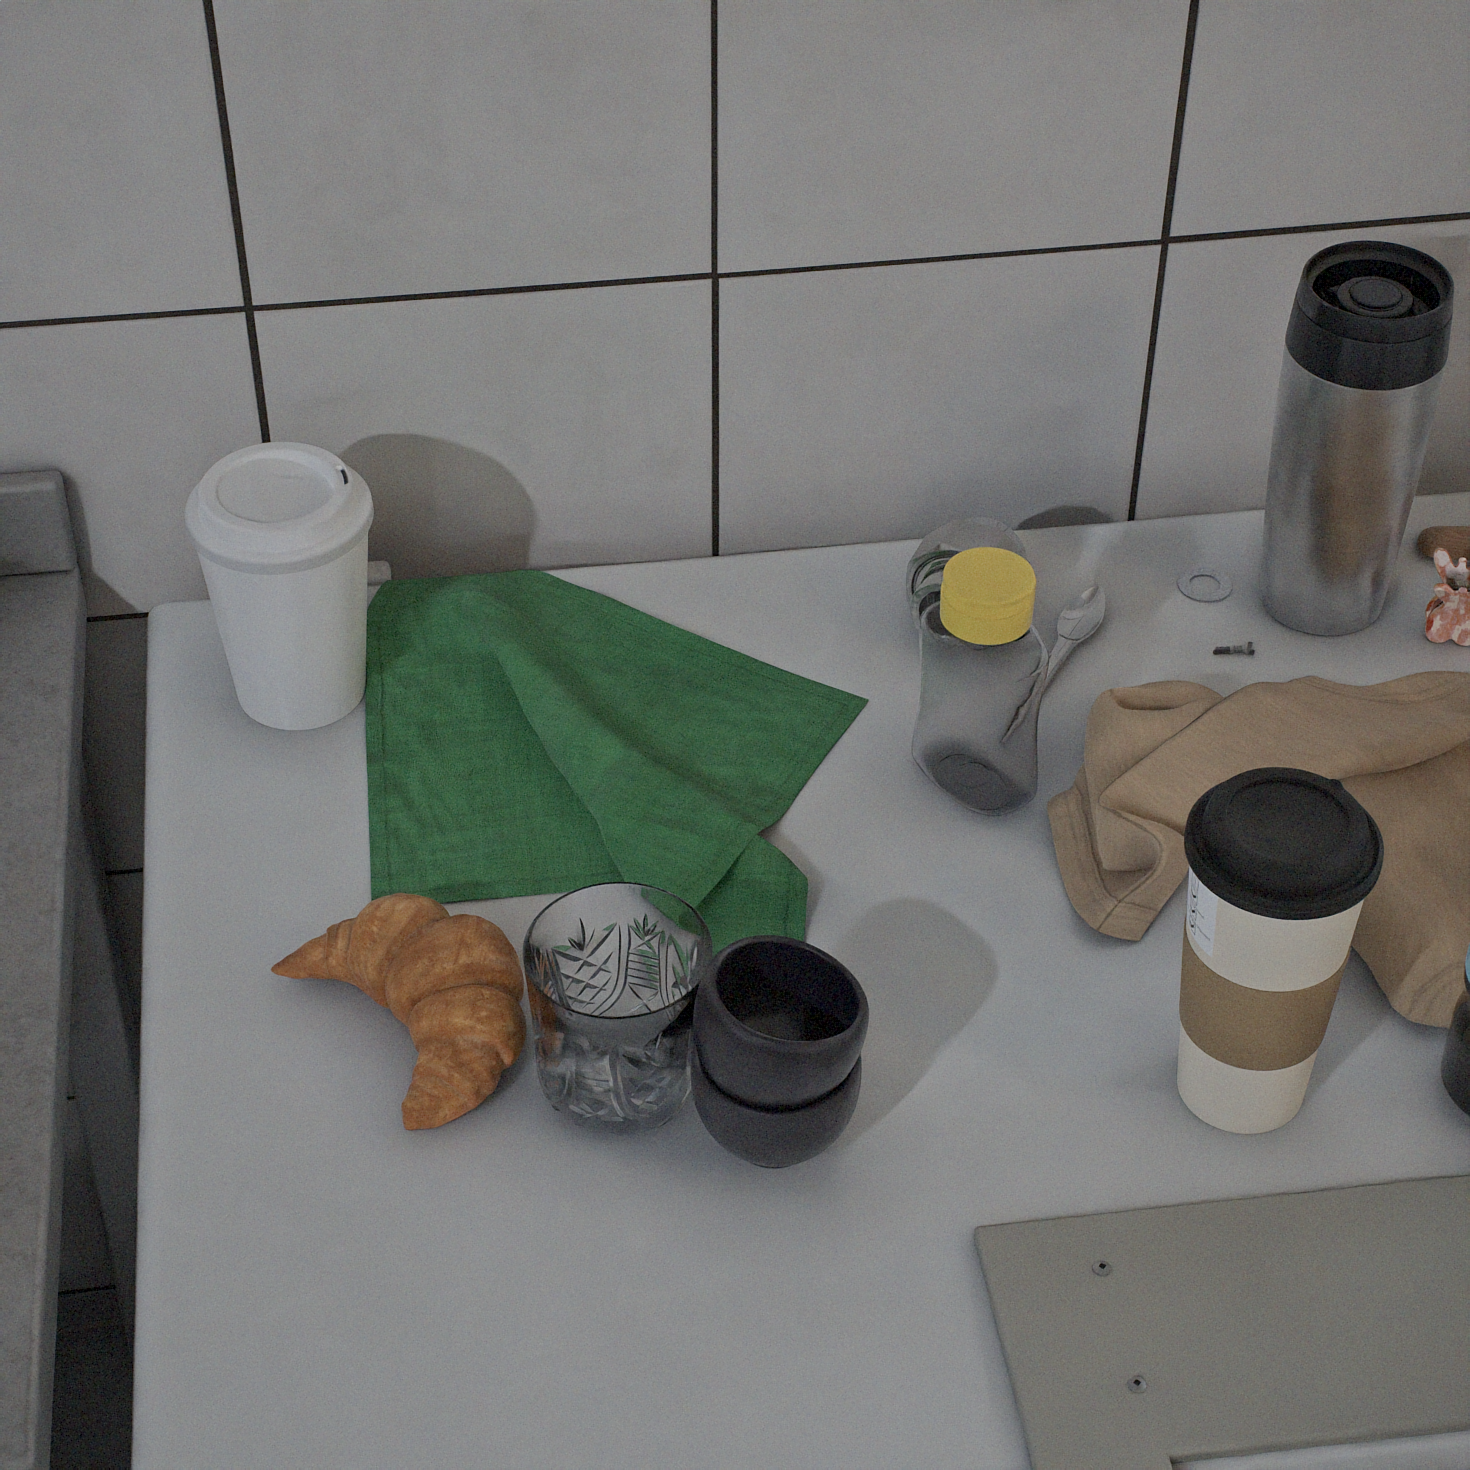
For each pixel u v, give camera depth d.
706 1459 1.182
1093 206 1.568
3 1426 1.194
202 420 1.577
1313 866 1.198
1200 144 1.552
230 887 1.426
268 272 1.522
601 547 1.674
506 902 1.419
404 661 1.553
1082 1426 1.184
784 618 1.584
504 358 1.578
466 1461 1.181
